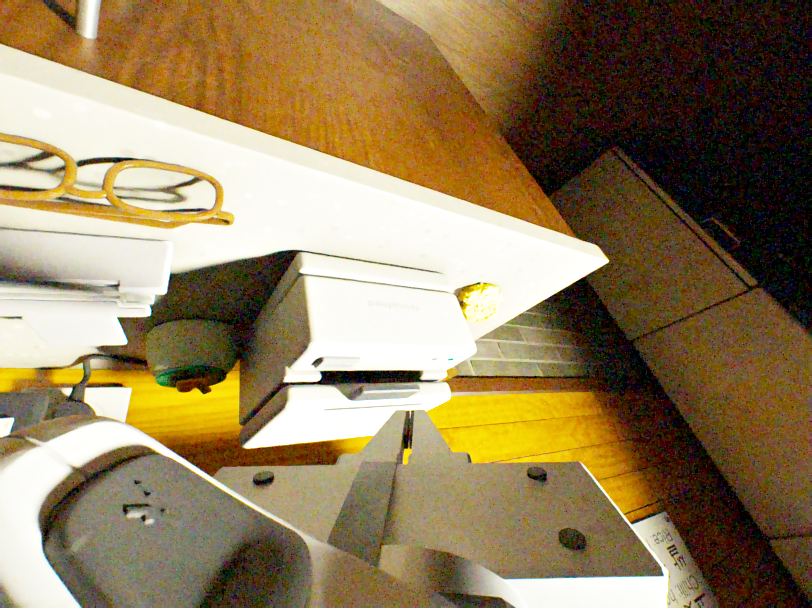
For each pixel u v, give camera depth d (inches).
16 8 8.79
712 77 49.75
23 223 9.73
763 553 34.92
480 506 4.42
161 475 2.07
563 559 3.63
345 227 12.25
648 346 44.77
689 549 30.32
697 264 42.59
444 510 4.36
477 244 14.54
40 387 15.67
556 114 49.94
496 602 2.47
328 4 23.32
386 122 15.84
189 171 9.16
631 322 46.77
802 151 67.08
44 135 7.97
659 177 55.52
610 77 46.78
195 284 13.27
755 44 46.76
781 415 35.04
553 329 41.66
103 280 9.88
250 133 9.67
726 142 61.15
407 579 3.03
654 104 51.70
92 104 7.64
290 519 4.23
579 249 16.78
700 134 58.42
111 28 10.19
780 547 33.44
